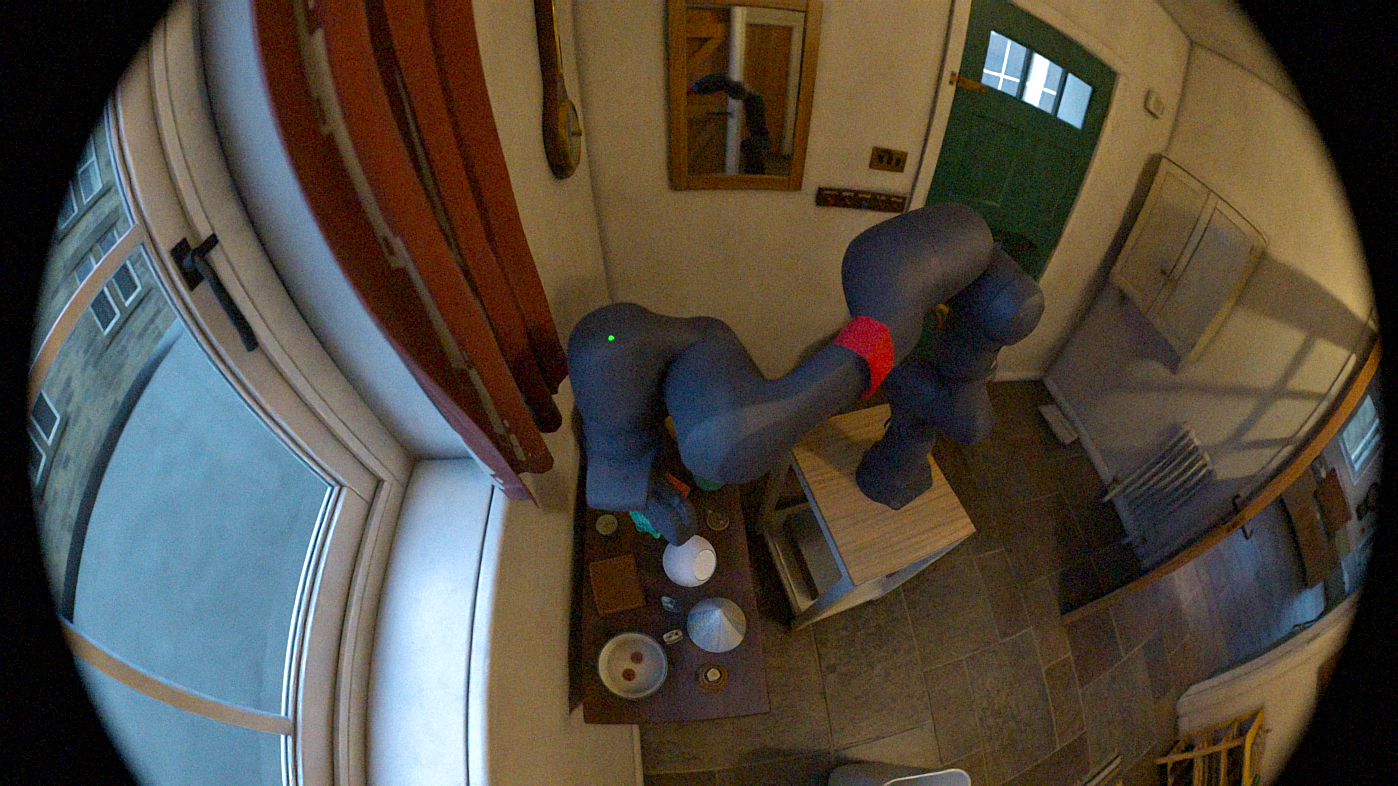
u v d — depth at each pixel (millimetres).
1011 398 2138
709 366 341
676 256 1462
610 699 592
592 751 660
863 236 367
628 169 1170
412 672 316
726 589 731
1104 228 1303
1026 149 1070
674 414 352
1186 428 1064
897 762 1013
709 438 309
